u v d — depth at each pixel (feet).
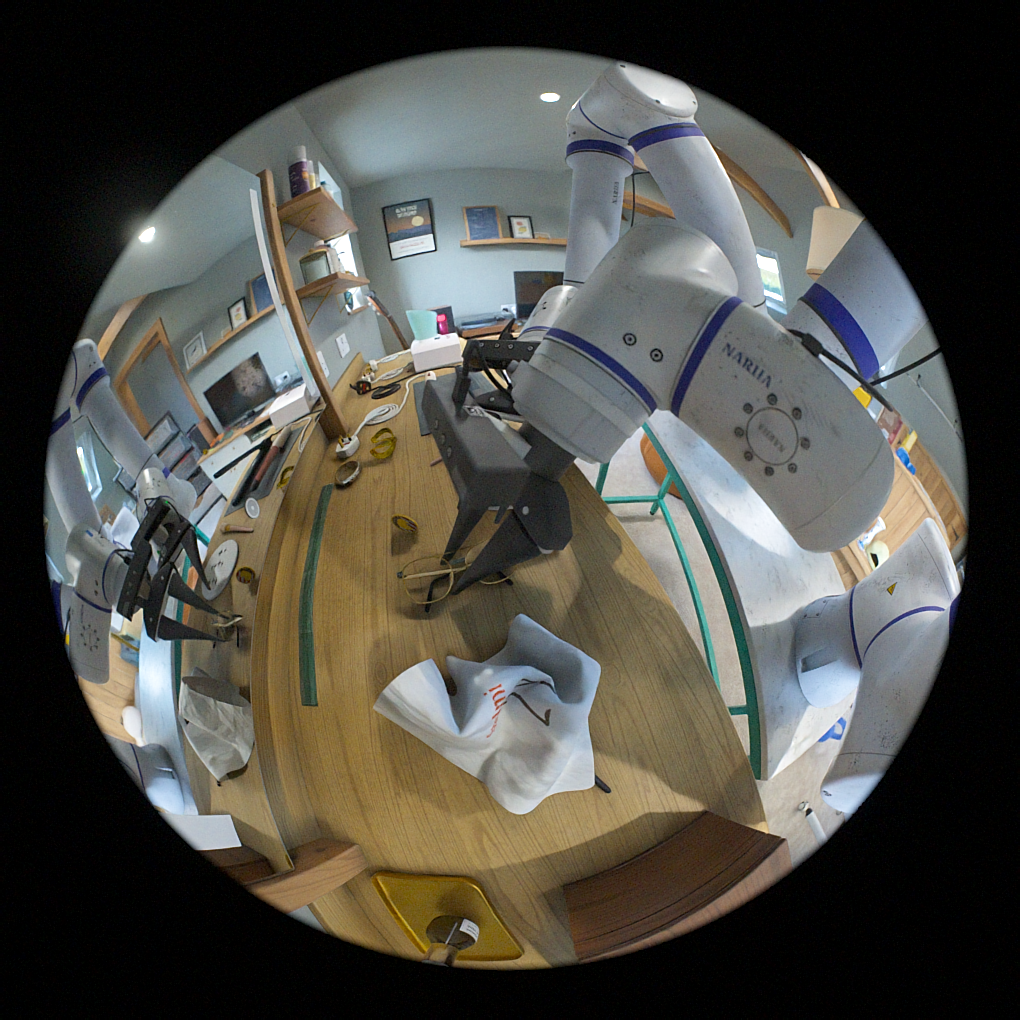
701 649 2.579
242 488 0.652
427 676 0.504
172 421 0.297
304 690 0.668
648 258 0.305
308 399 1.296
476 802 0.455
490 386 2.111
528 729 0.520
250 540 0.651
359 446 1.711
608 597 0.900
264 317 0.733
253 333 0.671
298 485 1.276
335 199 1.780
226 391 0.553
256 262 0.506
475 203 3.450
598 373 0.434
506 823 0.397
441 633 0.861
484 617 0.895
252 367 0.709
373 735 0.599
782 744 0.352
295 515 1.183
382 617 0.904
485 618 0.892
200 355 0.368
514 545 0.658
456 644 0.833
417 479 1.403
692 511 1.388
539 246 4.777
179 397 0.312
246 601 0.544
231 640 0.414
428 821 0.391
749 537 1.096
